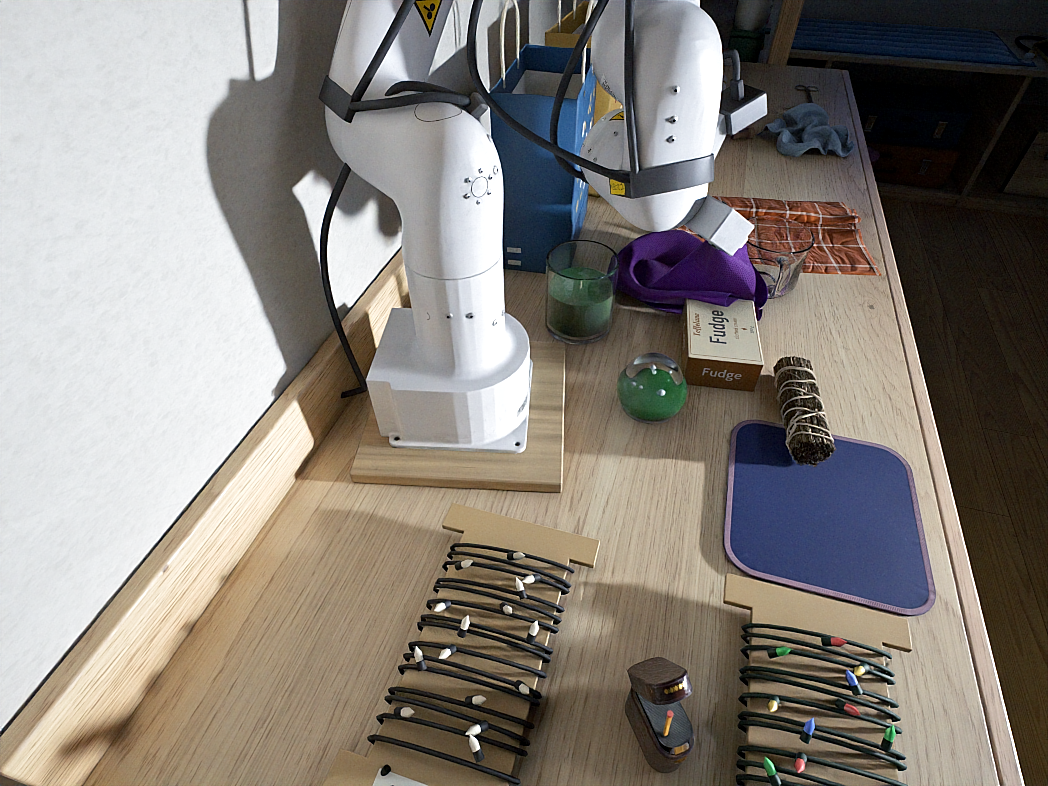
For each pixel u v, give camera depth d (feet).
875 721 1.249
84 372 1.140
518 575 1.486
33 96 0.957
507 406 1.767
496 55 2.884
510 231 2.470
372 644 1.457
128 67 1.101
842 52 8.022
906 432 1.921
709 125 1.523
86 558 1.229
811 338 2.253
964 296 7.325
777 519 1.682
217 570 1.540
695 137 1.525
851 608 1.449
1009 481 5.372
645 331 2.291
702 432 1.928
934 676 1.393
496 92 2.165
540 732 1.318
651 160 1.541
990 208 8.749
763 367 2.142
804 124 3.501
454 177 1.284
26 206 0.981
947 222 8.571
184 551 1.409
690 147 1.540
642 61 1.412
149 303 1.251
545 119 2.123
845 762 1.220
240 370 1.567
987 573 4.746
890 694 1.366
